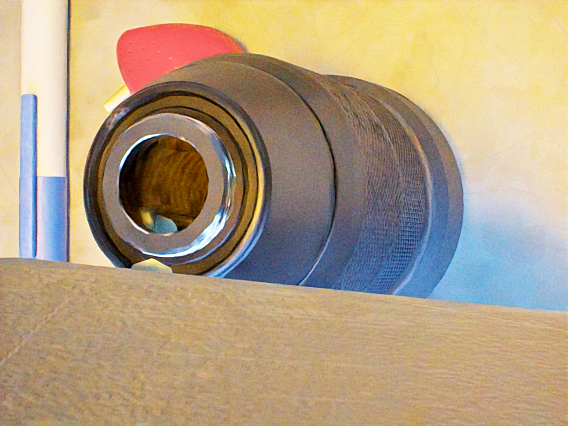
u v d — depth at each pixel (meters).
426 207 0.233
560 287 0.261
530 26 0.265
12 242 0.305
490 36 0.268
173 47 0.267
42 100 0.293
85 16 0.300
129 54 0.269
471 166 0.268
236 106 0.181
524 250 0.264
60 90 0.295
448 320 0.053
